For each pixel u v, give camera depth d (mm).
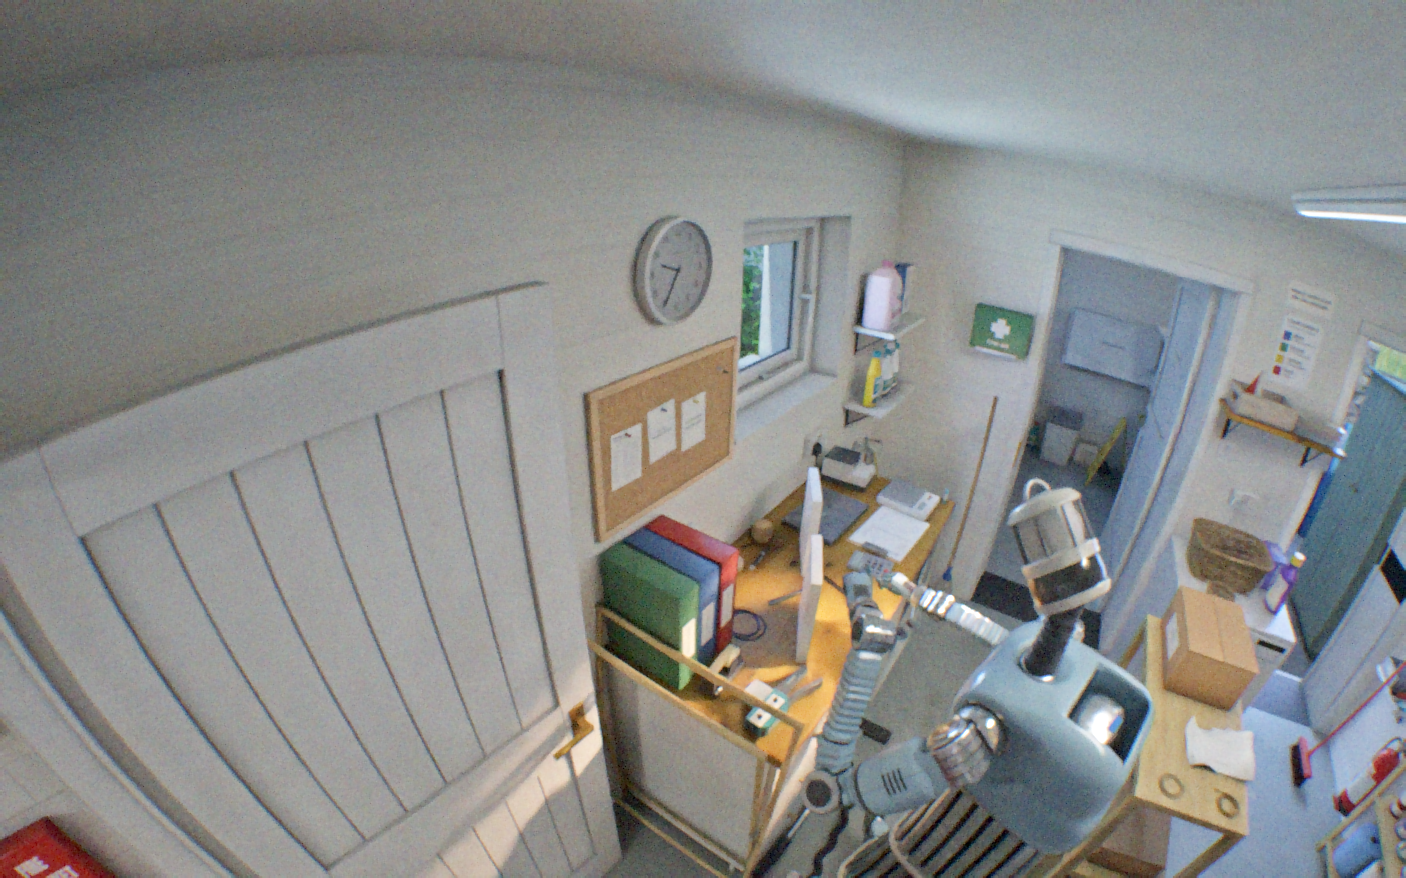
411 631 809
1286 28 224
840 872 1391
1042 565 777
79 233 421
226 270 601
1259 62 313
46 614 354
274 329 683
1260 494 1700
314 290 716
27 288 381
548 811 1260
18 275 366
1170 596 1731
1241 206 1454
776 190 1603
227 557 550
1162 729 1086
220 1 320
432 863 960
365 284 779
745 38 737
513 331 807
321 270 715
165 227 514
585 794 1357
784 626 1629
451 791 946
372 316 805
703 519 1808
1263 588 1567
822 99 1332
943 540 2920
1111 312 3821
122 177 445
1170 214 1680
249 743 601
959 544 2861
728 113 1327
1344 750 1309
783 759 1214
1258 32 257
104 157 416
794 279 2214
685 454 1589
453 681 906
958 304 2463
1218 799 845
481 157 864
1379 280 1089
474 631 918
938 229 2396
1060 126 1108
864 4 520
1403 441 1481
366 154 709
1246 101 439
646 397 1383
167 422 454
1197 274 1671
